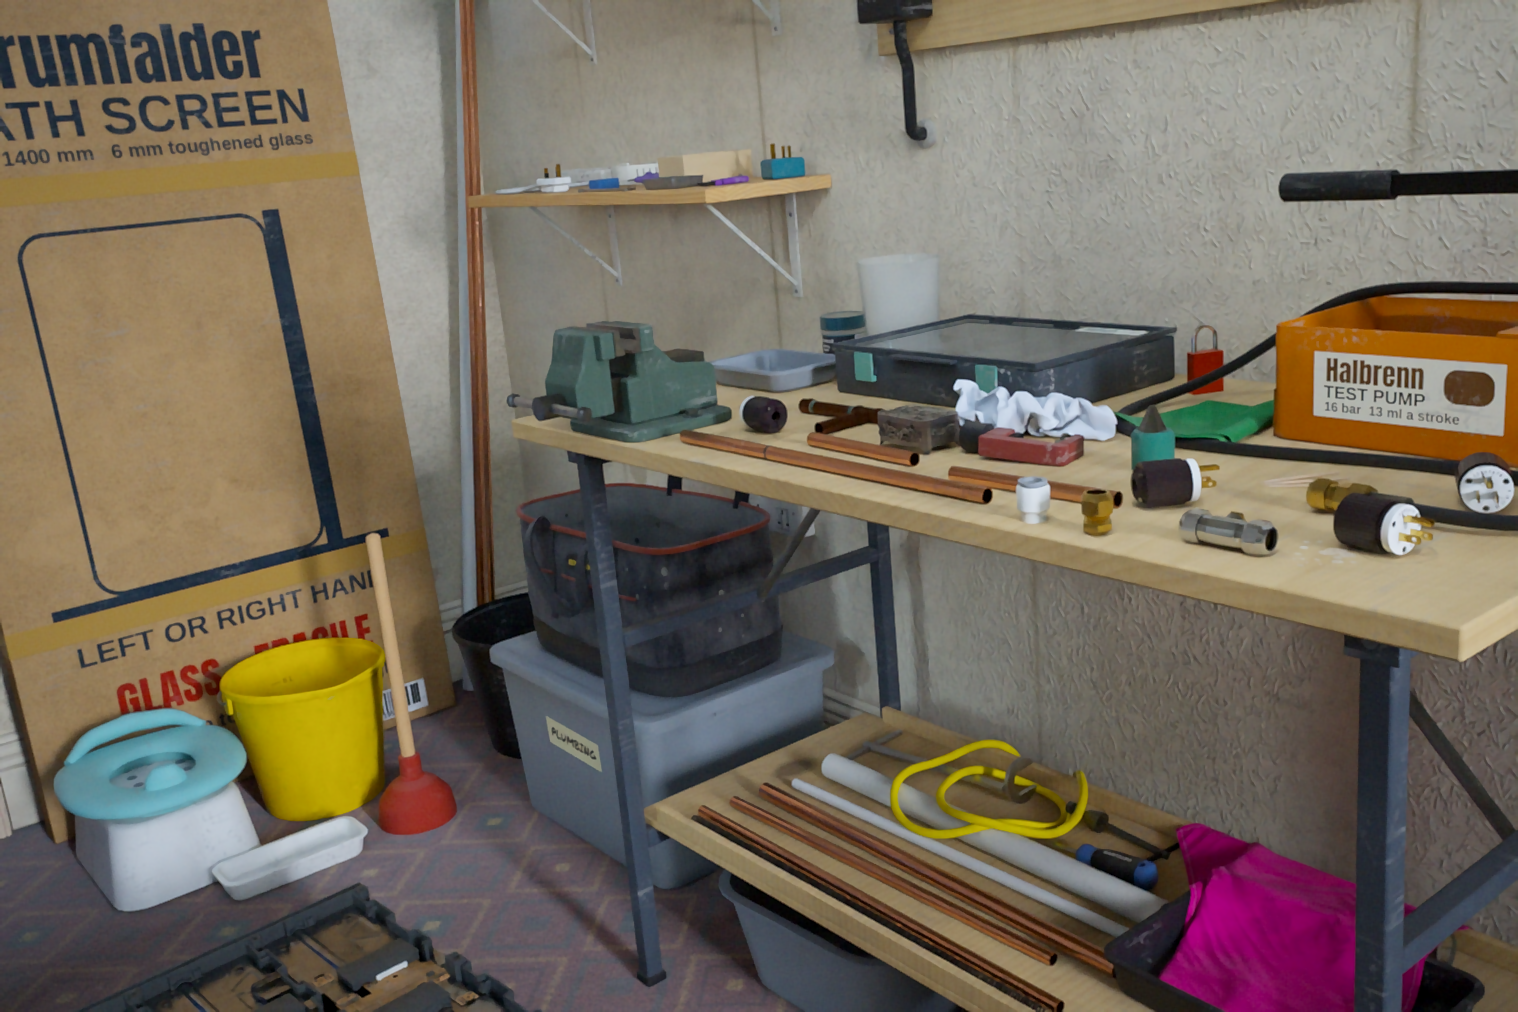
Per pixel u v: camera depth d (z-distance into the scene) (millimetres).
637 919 1969
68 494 2527
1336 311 1420
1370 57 1498
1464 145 1445
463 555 3067
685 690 2186
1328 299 1596
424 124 2956
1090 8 1734
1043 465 1360
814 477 1391
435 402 3065
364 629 2894
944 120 1982
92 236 2513
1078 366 1583
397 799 2496
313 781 2548
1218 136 1657
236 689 2633
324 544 2825
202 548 2679
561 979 2023
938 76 1972
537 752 2458
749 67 2282
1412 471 1231
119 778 2499
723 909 2165
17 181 2433
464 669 3110
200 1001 1804
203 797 2392
